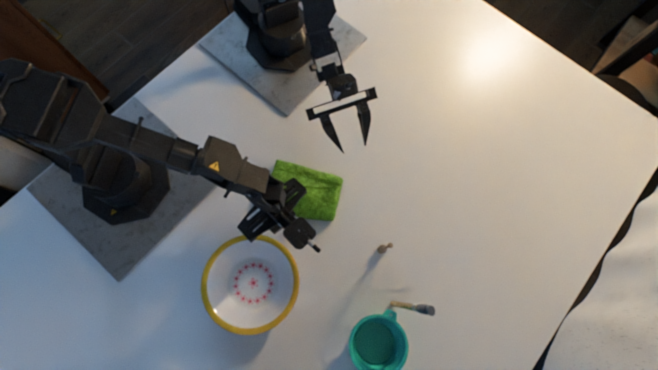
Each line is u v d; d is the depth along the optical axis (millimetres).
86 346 758
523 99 971
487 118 950
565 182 908
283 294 780
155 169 854
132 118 898
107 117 477
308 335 782
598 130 953
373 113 940
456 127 939
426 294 816
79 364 748
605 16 1970
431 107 952
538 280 836
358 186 882
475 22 1036
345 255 834
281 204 616
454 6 1049
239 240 787
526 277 836
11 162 1256
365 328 788
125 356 755
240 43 973
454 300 815
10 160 1248
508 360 784
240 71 949
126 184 766
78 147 468
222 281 790
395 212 867
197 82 944
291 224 608
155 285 798
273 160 892
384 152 910
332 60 970
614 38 1698
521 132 942
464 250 848
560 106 969
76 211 827
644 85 1434
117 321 774
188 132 904
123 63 1765
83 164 665
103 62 1762
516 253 851
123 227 822
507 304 818
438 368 774
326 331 786
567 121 957
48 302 779
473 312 810
